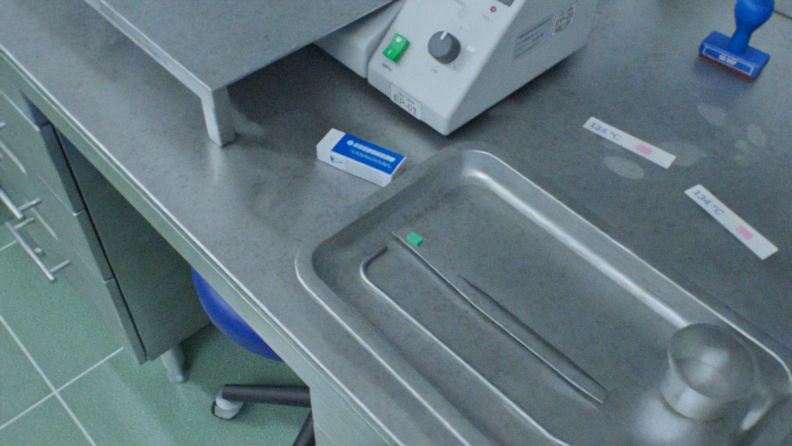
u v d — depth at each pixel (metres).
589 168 0.593
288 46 0.565
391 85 0.612
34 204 1.149
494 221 0.549
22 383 1.453
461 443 0.441
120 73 0.655
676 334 0.448
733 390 0.453
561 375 0.467
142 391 1.449
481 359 0.473
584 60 0.685
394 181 0.543
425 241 0.528
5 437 1.381
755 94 0.659
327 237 0.508
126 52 0.674
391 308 0.497
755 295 0.517
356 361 0.474
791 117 0.640
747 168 0.598
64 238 1.186
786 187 0.586
